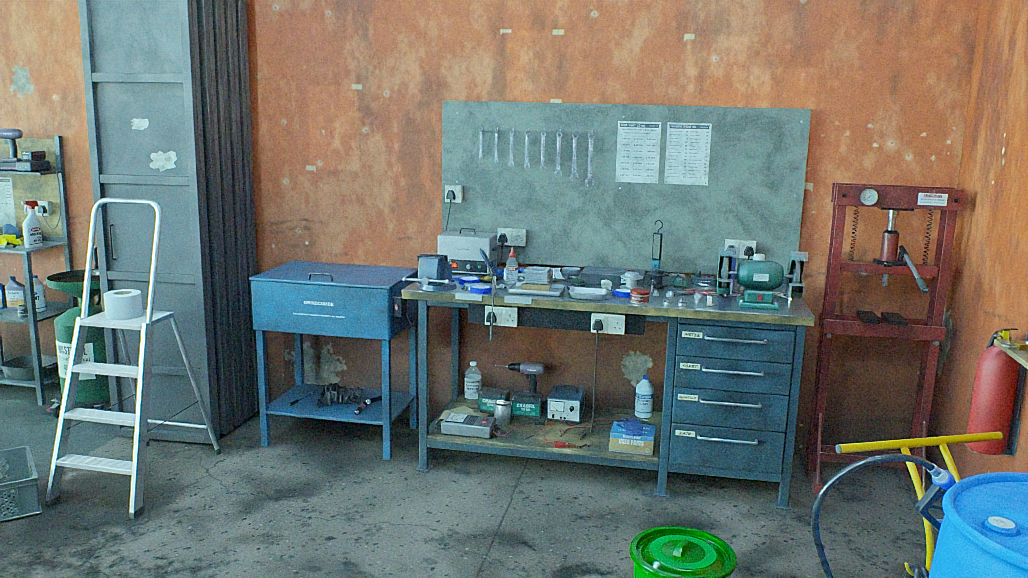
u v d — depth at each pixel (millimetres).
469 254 4164
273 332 4792
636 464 3842
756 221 4092
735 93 4029
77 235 4920
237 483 3873
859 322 3830
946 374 3903
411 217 4484
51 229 4908
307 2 4354
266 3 4399
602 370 4449
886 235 3773
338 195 4541
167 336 4213
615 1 4051
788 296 3584
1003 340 2877
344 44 4361
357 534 3442
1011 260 3220
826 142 3992
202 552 3271
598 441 4002
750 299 3624
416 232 4496
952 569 1757
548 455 3919
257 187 4626
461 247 4165
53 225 4900
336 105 4438
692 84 4060
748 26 3955
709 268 4184
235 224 4385
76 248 4940
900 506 3776
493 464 4147
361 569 3183
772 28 3935
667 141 4097
